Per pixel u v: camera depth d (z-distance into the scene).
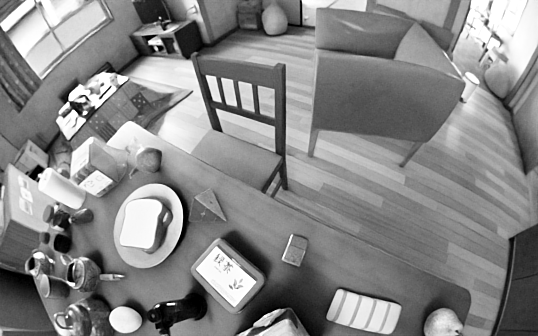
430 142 1.232
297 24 2.351
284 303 0.327
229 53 2.147
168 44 2.177
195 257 0.389
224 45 2.290
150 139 0.583
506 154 1.053
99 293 0.353
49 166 1.698
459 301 0.253
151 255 0.384
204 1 1.835
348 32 0.991
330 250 0.366
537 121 0.737
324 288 0.331
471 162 1.094
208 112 0.858
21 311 0.397
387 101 0.757
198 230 0.418
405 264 0.325
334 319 0.288
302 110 1.513
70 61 1.704
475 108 1.352
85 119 1.315
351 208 1.089
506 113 1.275
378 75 0.666
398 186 1.109
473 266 0.759
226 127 1.517
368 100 0.782
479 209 0.917
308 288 0.335
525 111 0.939
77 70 1.858
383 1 1.512
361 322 0.273
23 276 0.596
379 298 0.303
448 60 0.623
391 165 1.187
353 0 3.046
